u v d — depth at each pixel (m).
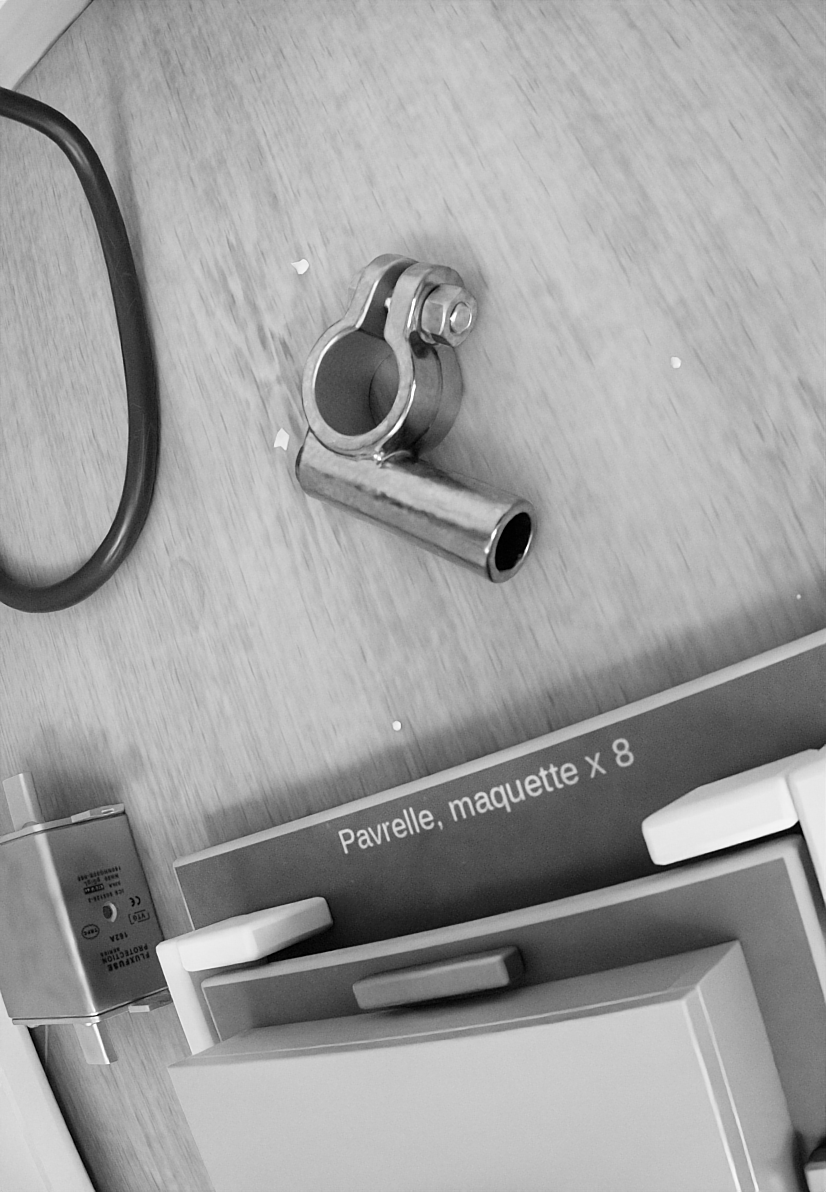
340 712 0.213
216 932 0.185
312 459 0.194
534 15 0.179
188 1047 0.248
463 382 0.193
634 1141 0.114
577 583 0.181
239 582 0.228
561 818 0.169
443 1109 0.130
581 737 0.166
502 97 0.185
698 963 0.124
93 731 0.262
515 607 0.189
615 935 0.139
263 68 0.221
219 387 0.230
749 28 0.155
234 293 0.227
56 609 0.258
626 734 0.162
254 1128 0.152
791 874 0.124
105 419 0.255
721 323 0.163
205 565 0.235
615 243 0.174
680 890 0.133
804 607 0.158
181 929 0.246
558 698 0.184
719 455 0.165
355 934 0.195
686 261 0.166
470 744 0.195
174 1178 0.257
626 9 0.168
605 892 0.142
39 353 0.272
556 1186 0.120
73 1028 0.279
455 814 0.181
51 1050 0.287
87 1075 0.277
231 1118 0.155
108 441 0.254
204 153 0.232
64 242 0.266
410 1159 0.134
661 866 0.159
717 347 0.164
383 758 0.207
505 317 0.187
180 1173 0.255
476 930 0.153
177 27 0.239
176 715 0.242
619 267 0.173
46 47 0.275
